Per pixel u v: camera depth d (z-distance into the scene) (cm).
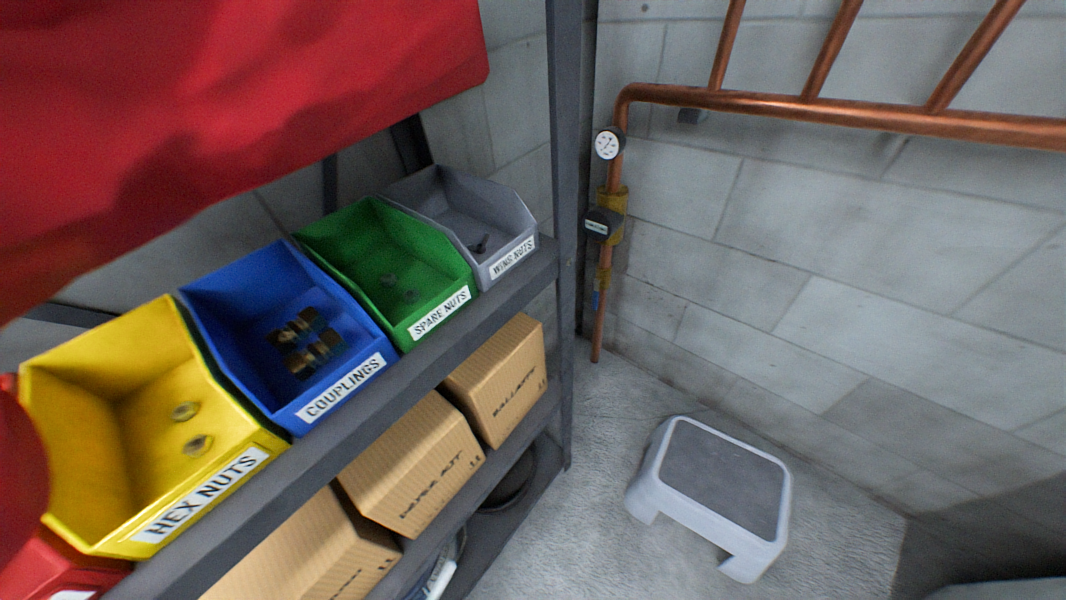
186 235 38.7
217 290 34.9
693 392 116.3
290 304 40.4
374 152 50.4
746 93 52.6
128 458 28.4
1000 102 42.5
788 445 101.8
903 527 88.5
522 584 88.1
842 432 86.6
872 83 48.5
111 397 32.2
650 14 60.8
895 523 89.2
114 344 30.8
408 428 48.4
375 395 30.8
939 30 42.3
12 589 22.6
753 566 77.1
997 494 70.7
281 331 33.5
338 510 44.5
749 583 83.9
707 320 93.7
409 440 47.1
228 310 36.4
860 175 55.1
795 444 99.7
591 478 104.2
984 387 61.2
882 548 86.0
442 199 51.2
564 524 96.5
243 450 24.9
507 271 40.6
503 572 90.2
